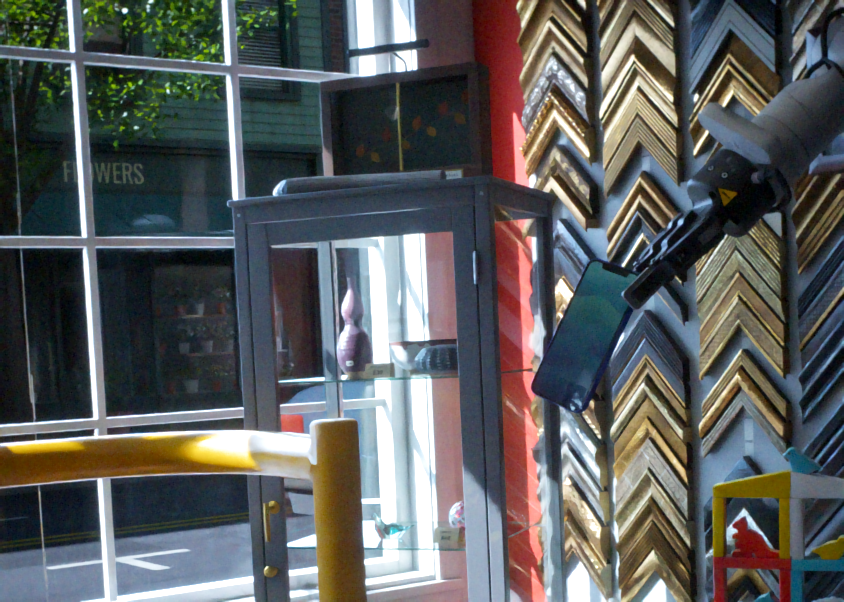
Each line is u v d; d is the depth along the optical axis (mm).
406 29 3471
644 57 3044
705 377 3008
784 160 1329
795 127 1330
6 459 2522
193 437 2607
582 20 3185
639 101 3070
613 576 3295
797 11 2710
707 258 2946
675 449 3069
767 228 2812
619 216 3152
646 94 3065
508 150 3498
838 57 1355
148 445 2612
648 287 1327
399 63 3506
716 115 1316
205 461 2589
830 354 2716
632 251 3129
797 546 1280
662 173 3062
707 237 1297
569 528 3353
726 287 2918
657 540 3136
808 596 2799
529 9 3342
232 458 2554
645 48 3048
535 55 3323
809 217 2721
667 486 3094
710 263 2940
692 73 2937
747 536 1298
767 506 2870
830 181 2675
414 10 3447
